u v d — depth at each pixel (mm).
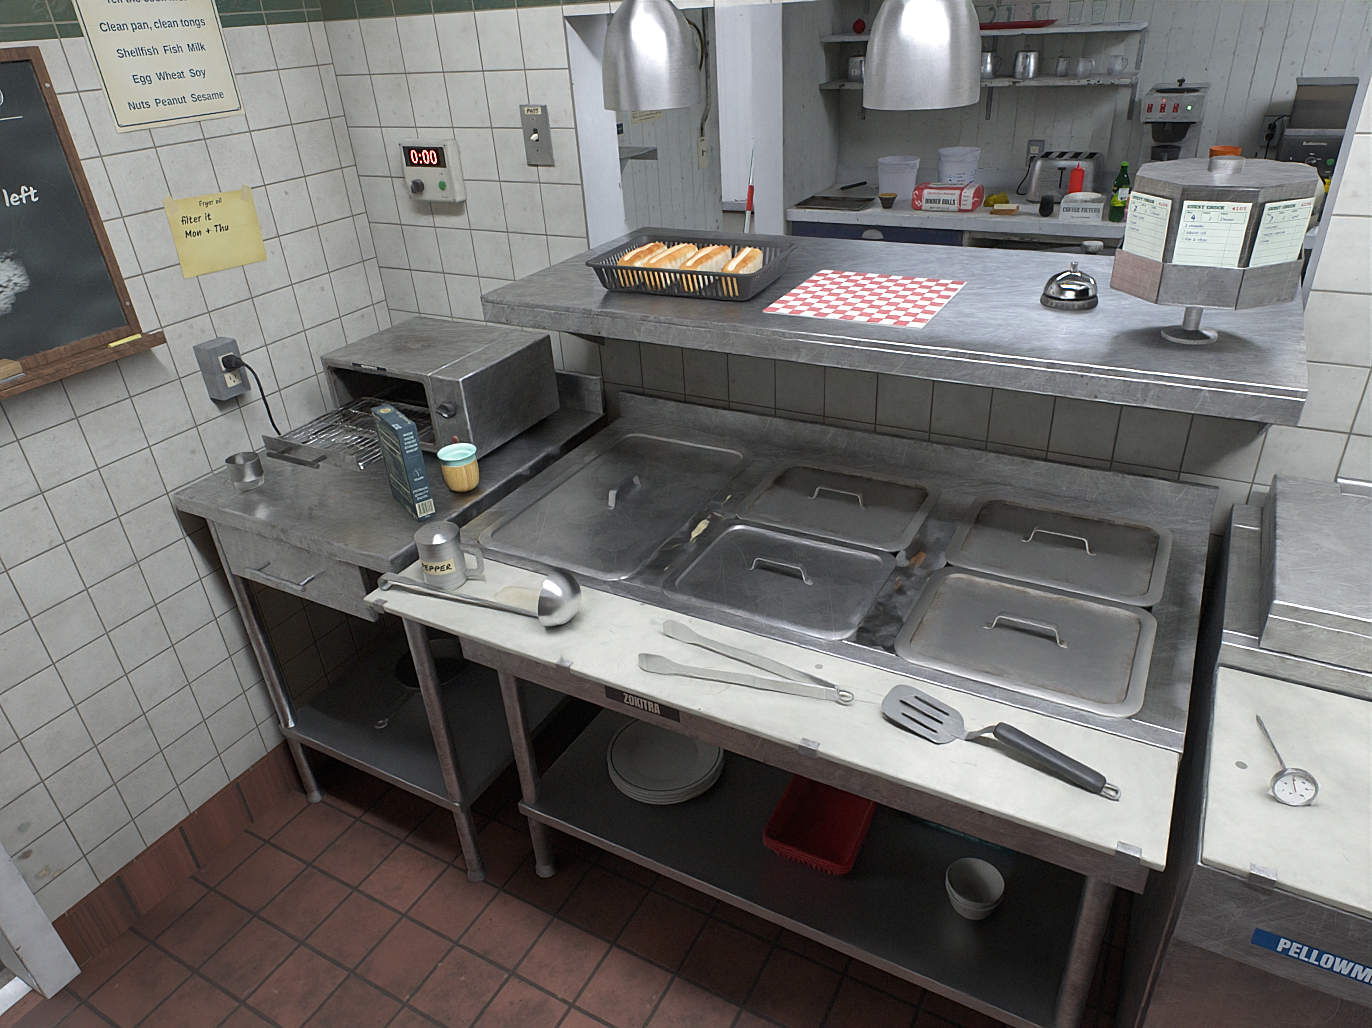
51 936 1864
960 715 1172
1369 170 1252
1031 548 1508
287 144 1991
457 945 1941
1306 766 1068
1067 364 1215
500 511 1728
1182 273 1146
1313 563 1231
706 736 1517
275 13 1908
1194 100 3515
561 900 2024
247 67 1878
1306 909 938
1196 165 1209
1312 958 961
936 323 1383
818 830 1842
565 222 1940
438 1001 1833
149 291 1793
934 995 1784
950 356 1288
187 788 2090
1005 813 1037
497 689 2280
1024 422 1651
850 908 1702
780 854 1812
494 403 1894
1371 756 1076
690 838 1865
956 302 1468
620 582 1492
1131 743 1116
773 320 1442
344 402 2027
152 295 1800
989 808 1045
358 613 1749
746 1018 1766
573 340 2078
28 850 1800
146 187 1749
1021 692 1204
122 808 1959
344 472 1918
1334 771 1059
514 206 1986
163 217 1789
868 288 1551
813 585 1451
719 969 1858
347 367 1938
